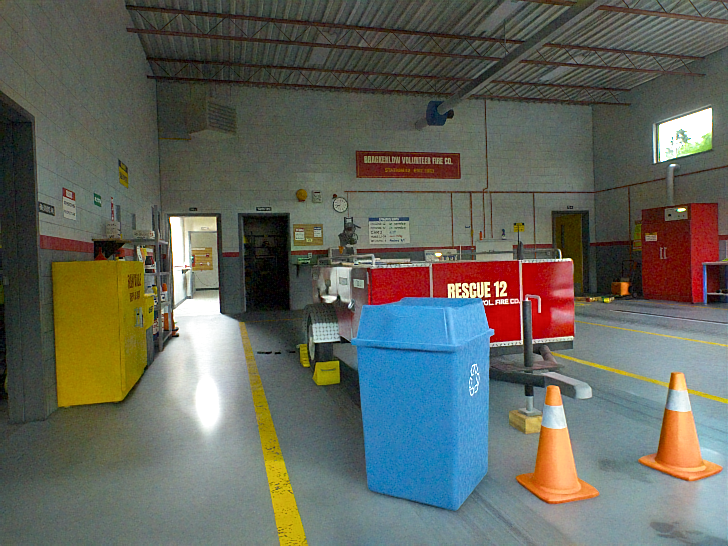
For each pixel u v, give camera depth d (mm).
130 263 4322
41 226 3653
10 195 3477
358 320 3751
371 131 11552
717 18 7597
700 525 1931
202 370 5073
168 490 2382
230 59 9346
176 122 10468
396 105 11703
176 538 1960
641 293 11738
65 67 4357
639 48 9456
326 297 4939
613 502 2130
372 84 10931
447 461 2083
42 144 3735
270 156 10968
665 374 4292
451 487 2081
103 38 5825
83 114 4868
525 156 12584
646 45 9414
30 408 3529
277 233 15376
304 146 11158
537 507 2108
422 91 10491
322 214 11272
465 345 2083
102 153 5574
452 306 2423
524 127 12571
